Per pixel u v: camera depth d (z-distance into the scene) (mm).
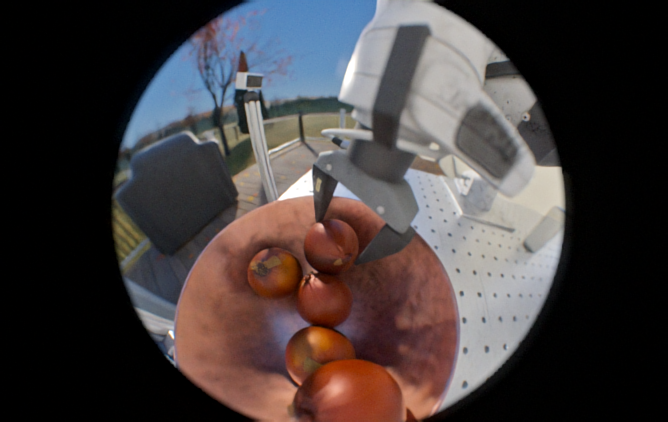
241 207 1624
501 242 246
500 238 257
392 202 92
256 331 128
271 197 300
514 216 331
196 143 986
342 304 130
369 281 198
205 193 1241
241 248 176
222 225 1356
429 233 295
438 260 127
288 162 2782
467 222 319
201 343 64
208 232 1251
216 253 142
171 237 886
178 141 794
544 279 119
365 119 73
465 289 178
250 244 188
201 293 102
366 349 122
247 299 154
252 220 191
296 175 2284
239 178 2298
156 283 623
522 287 135
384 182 94
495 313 123
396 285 165
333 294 133
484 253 231
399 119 50
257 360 92
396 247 109
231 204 1621
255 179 2231
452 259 234
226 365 64
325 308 122
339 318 124
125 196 410
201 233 1228
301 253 230
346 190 432
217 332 88
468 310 147
